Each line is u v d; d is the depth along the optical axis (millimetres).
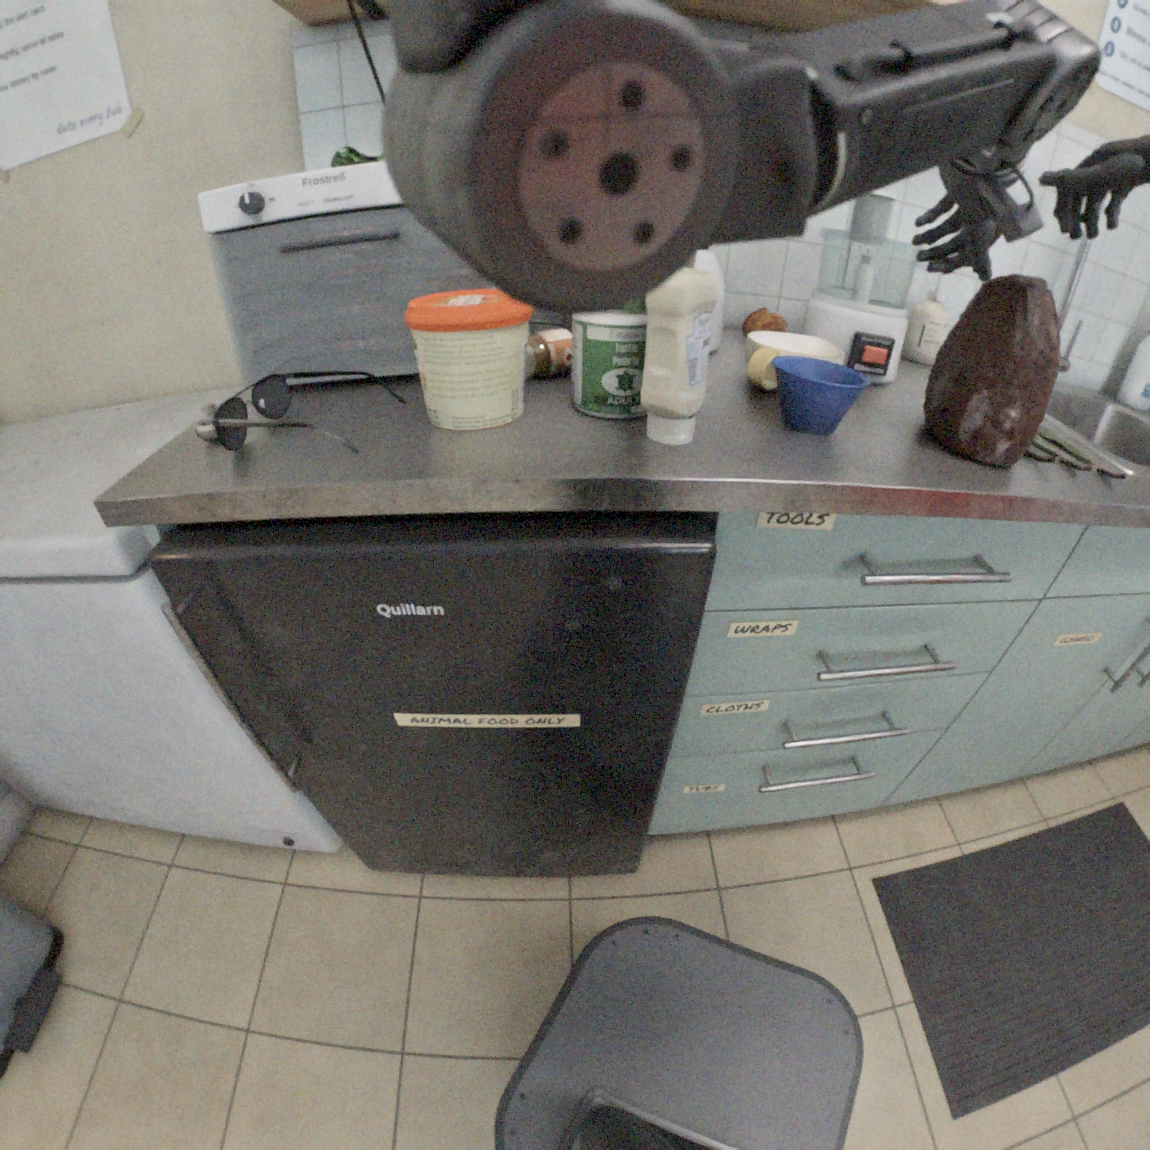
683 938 663
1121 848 900
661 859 993
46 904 723
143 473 393
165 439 610
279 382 481
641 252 137
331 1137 537
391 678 513
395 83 118
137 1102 505
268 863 911
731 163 126
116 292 725
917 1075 618
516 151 99
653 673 527
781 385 464
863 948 820
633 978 616
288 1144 515
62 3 402
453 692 531
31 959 591
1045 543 499
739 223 161
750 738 696
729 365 663
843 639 575
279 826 835
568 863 871
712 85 103
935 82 134
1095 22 483
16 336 727
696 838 1031
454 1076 644
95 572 434
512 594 449
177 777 722
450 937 843
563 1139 444
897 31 137
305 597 438
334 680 513
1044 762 920
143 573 467
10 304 684
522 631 478
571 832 776
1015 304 370
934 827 1019
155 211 651
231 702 473
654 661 515
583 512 475
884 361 605
